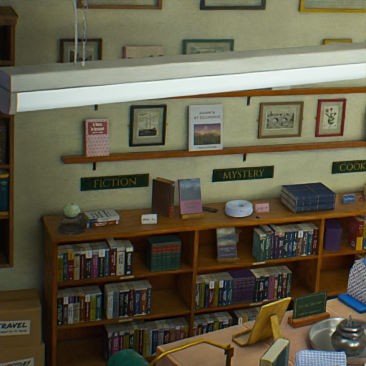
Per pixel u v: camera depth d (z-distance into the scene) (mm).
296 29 6217
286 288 6270
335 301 3839
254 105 6227
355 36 6413
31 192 5746
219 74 2839
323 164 6558
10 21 5181
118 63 2679
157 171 6057
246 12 6041
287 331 3565
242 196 6357
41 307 5955
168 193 5904
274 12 6122
